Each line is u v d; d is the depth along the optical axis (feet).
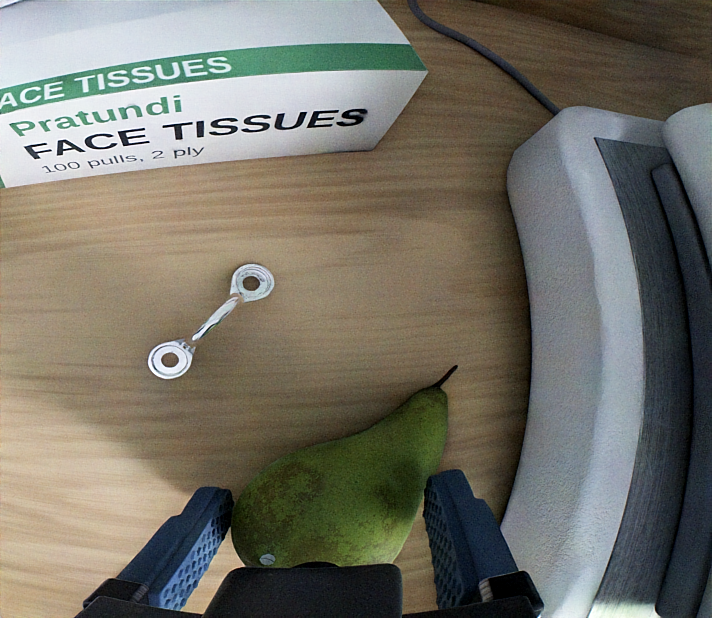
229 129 0.416
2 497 0.488
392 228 0.393
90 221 0.549
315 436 0.372
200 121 0.404
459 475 0.180
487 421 0.273
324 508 0.222
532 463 0.173
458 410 0.300
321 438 0.368
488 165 0.339
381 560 0.173
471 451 0.271
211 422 0.424
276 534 0.235
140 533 0.410
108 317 0.506
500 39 0.326
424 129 0.392
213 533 0.275
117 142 0.464
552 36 0.251
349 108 0.339
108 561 0.411
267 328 0.429
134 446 0.449
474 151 0.352
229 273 0.463
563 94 0.255
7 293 0.566
